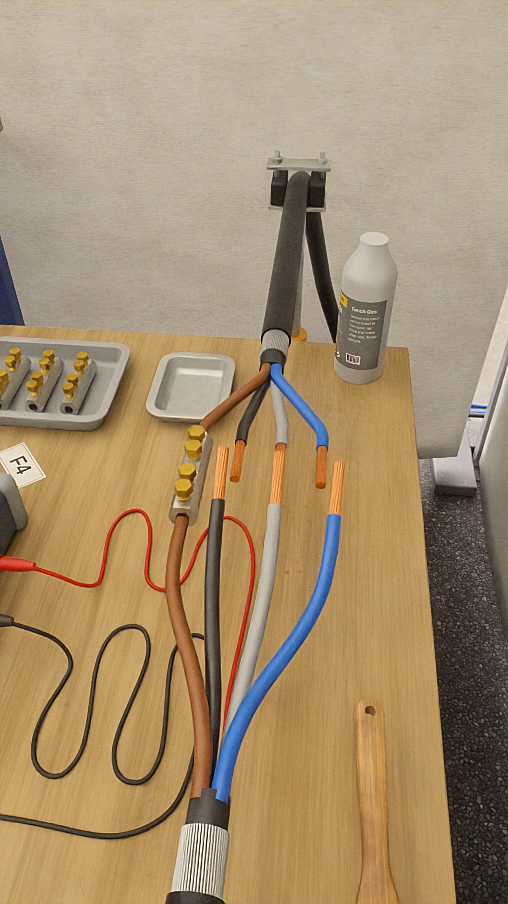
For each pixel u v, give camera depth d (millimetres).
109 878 513
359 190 1320
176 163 1327
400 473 803
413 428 857
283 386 668
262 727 592
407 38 1138
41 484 797
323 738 585
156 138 1299
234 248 1435
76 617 671
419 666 631
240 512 764
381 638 652
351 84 1198
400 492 782
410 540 733
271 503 530
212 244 1435
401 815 542
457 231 1344
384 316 850
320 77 1196
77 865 519
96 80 1240
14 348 911
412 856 521
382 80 1186
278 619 667
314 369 943
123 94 1252
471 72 1157
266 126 1262
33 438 852
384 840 496
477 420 1943
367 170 1293
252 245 1425
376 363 899
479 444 1757
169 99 1249
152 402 859
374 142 1257
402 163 1274
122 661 638
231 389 914
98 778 564
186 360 928
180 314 1563
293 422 867
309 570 707
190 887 365
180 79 1223
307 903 500
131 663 636
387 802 549
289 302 764
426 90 1186
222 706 606
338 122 1243
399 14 1117
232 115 1255
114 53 1207
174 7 1148
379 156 1272
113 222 1426
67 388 851
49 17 1179
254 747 580
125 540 738
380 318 849
